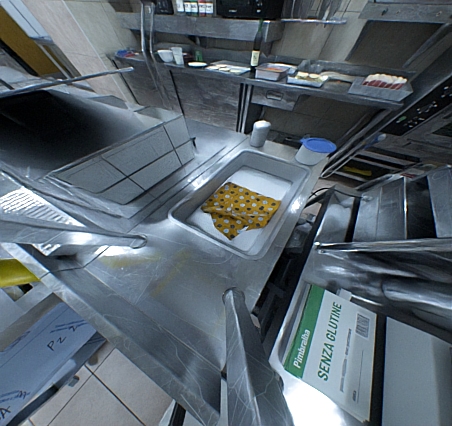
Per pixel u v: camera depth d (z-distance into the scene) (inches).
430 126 32.97
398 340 8.77
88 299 8.36
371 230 12.01
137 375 29.09
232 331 5.52
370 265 12.40
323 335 9.19
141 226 13.27
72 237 6.61
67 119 11.24
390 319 9.73
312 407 7.87
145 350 7.07
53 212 11.83
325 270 12.07
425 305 8.81
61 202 14.64
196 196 16.63
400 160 45.29
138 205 14.39
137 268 11.15
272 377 3.59
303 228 30.85
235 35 41.64
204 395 6.39
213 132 23.62
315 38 42.47
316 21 35.49
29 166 7.86
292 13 38.58
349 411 7.51
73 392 27.63
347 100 36.84
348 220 15.05
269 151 20.82
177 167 17.20
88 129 10.35
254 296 10.25
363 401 7.67
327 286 11.37
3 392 17.00
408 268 11.60
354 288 11.33
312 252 12.95
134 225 13.31
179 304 9.87
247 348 4.27
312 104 57.51
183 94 59.69
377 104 34.98
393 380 7.95
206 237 12.64
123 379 28.74
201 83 51.90
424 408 6.66
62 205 13.74
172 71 52.88
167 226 13.34
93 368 29.51
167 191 15.86
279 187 21.31
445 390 6.71
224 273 11.09
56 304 11.19
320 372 8.25
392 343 8.91
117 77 65.62
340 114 56.23
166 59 51.52
